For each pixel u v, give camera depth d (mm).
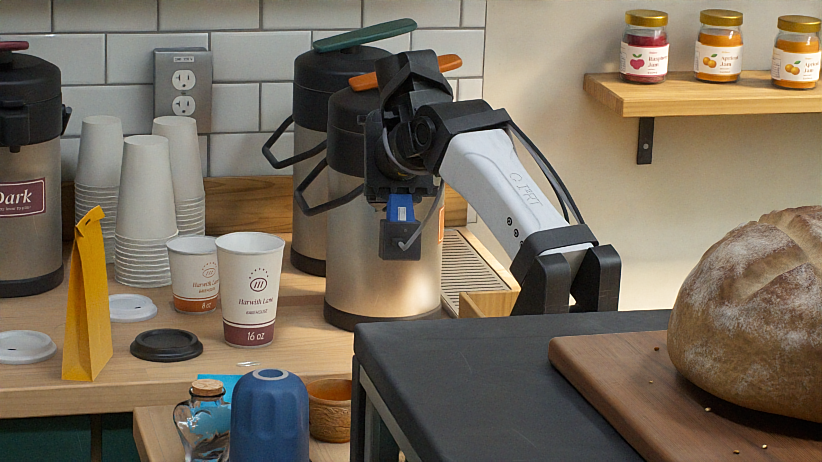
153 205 2906
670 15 3275
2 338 2681
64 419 2587
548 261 1952
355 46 2972
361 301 2766
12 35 3042
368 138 2254
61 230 2928
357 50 2974
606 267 1980
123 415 2609
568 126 3288
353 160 2716
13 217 2839
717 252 1197
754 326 1145
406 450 1236
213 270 2815
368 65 2931
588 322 1381
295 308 2870
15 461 2588
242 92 3147
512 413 1219
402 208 2247
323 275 3004
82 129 3001
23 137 2761
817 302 1135
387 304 2762
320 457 2371
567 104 3277
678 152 3346
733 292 1164
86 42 3069
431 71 2149
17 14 3033
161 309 2846
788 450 1132
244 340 2704
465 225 3279
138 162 2892
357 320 2773
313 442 2413
